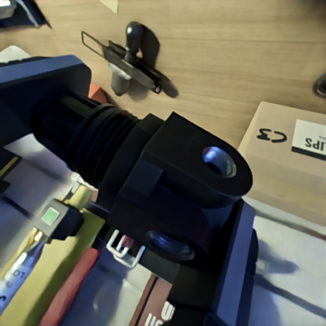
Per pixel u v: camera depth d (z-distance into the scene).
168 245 0.057
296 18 0.167
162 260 0.260
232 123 0.309
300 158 0.199
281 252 0.275
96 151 0.050
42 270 0.279
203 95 0.288
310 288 0.247
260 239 0.290
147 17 0.228
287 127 0.222
